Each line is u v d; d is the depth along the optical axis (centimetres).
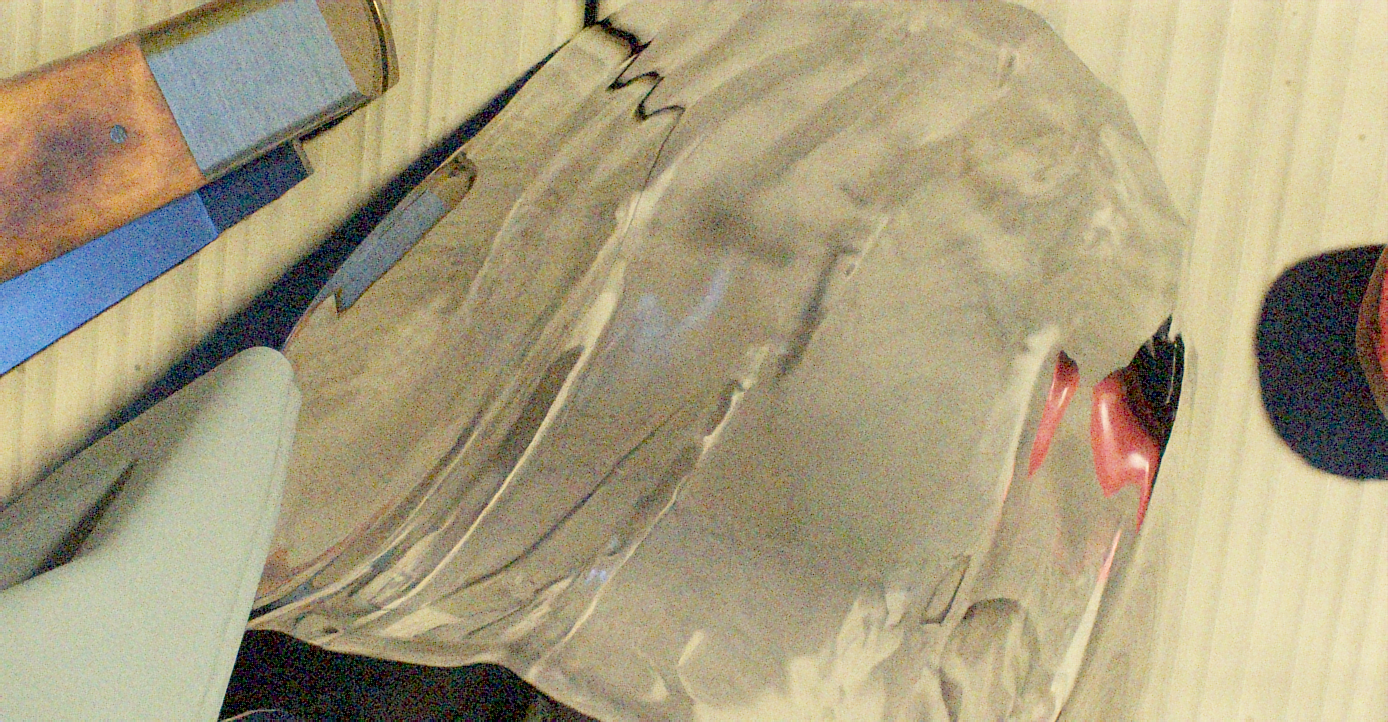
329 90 31.8
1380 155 31.6
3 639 9.9
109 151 32.4
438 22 32.9
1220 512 32.8
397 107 33.2
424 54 33.0
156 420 13.5
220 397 13.0
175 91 32.1
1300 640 33.1
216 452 12.4
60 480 13.6
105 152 32.4
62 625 10.3
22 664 9.9
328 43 31.7
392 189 33.4
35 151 32.5
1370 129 31.5
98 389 34.6
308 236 33.7
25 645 10.0
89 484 12.9
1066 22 31.7
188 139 32.2
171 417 13.3
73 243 32.9
